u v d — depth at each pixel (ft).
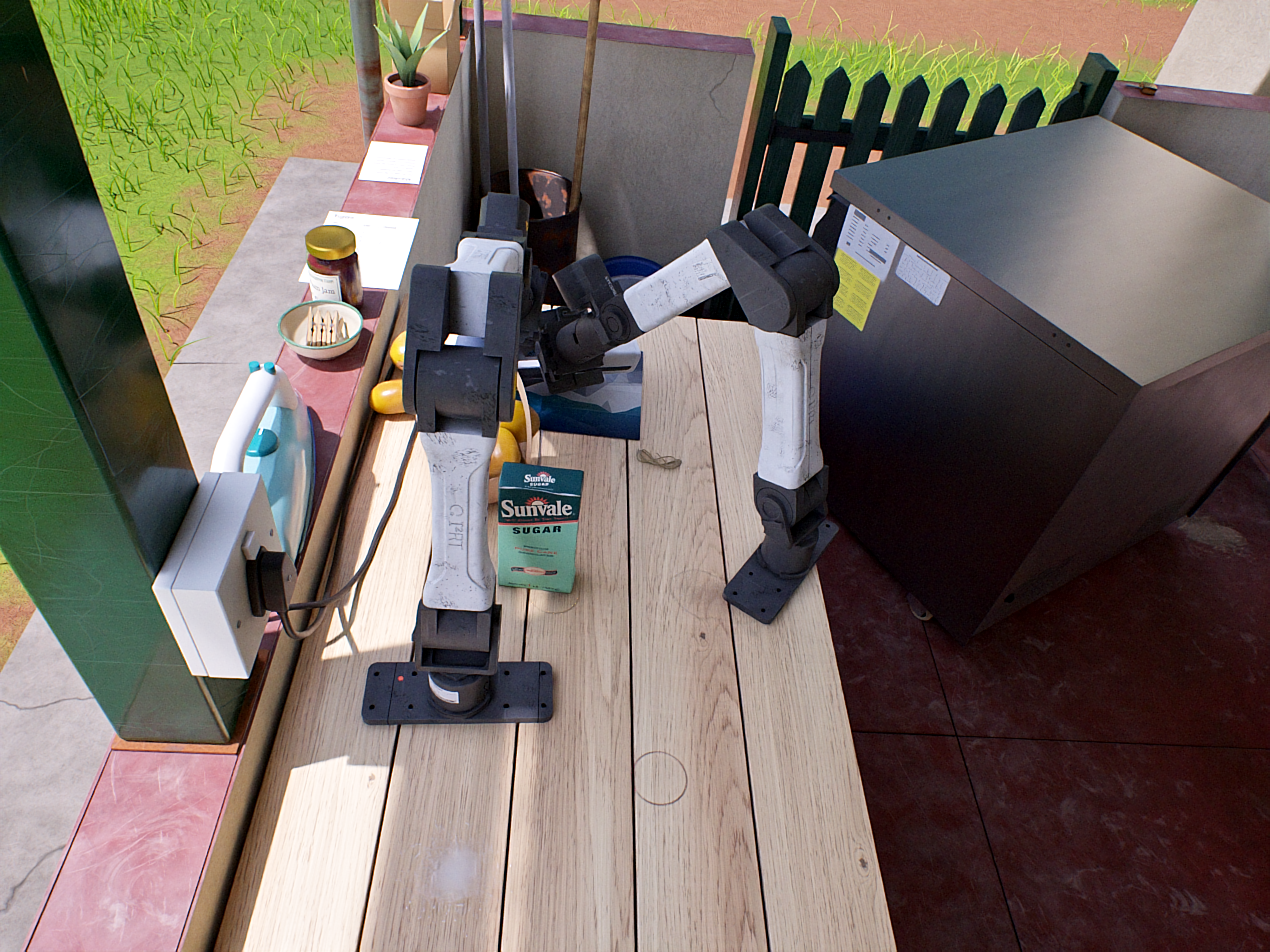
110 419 1.796
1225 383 5.575
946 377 5.765
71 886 2.350
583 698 3.160
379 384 4.015
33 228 1.495
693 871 2.774
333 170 10.715
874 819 5.645
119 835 2.453
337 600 3.338
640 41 7.167
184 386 7.768
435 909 2.614
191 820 2.502
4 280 1.469
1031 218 5.843
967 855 5.546
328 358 3.899
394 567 3.475
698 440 4.192
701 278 3.153
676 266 3.220
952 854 5.540
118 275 1.790
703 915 2.685
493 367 2.366
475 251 2.734
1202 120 7.663
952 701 6.334
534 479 3.097
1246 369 5.617
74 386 1.656
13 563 2.006
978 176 6.210
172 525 2.126
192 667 2.276
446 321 2.425
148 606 2.131
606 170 7.923
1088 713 6.389
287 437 3.273
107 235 1.737
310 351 3.813
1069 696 6.475
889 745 6.030
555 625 3.366
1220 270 5.621
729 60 7.244
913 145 7.841
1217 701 6.589
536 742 3.022
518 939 2.582
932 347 5.788
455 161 6.673
